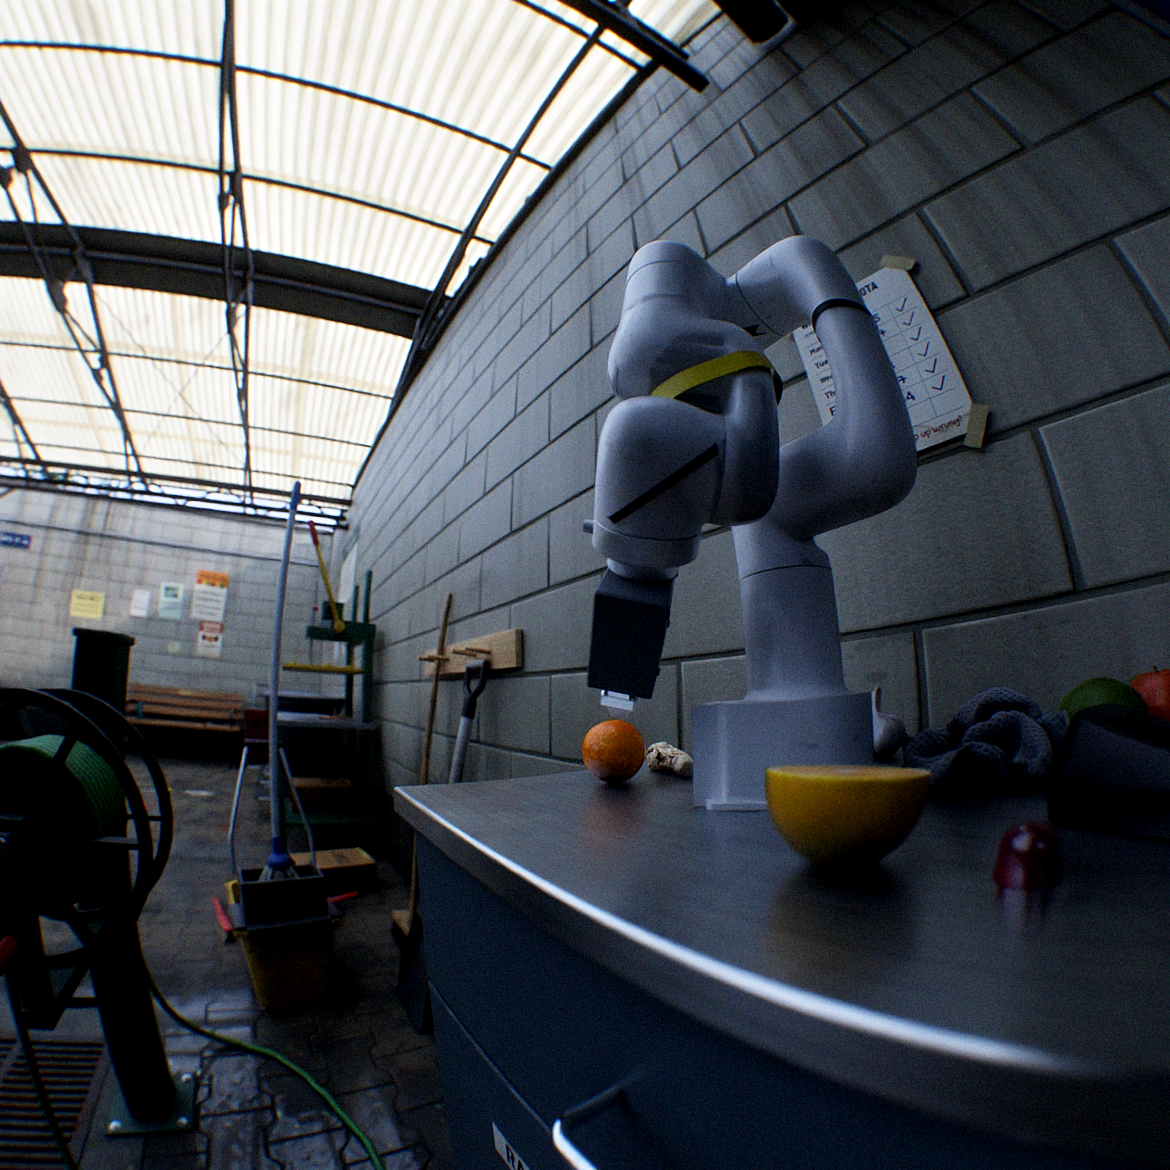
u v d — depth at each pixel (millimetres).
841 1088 76
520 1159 184
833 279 291
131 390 2602
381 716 2414
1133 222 218
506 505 1390
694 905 152
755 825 250
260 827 2364
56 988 253
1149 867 75
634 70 1070
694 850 218
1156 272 212
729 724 307
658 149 983
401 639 2183
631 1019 144
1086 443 309
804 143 604
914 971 82
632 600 301
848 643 542
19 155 710
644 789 389
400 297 2639
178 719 4111
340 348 2938
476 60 1038
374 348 3028
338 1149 436
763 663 334
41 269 1208
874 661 509
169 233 1653
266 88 989
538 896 182
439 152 1483
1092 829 118
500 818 295
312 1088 576
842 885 147
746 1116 93
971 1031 54
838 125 539
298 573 5381
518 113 1288
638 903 159
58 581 3405
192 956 920
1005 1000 58
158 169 1205
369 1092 607
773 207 673
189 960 895
